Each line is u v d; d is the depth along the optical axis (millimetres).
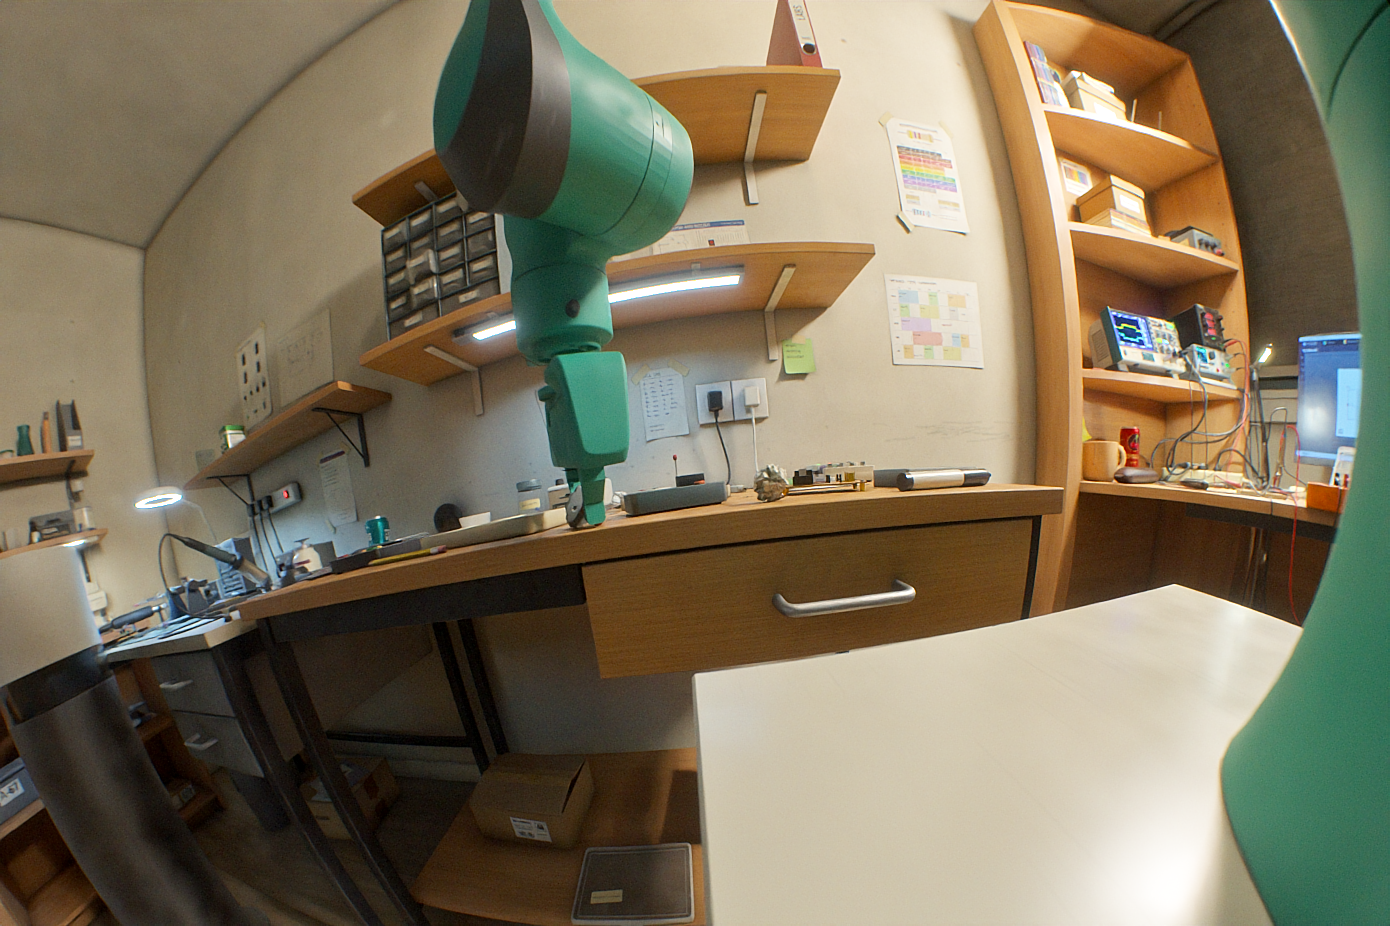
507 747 1007
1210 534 524
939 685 105
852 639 311
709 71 393
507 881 596
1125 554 756
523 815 654
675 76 400
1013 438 731
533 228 210
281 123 509
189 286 649
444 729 1060
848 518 279
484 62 85
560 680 979
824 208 628
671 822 712
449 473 840
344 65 473
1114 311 488
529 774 724
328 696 542
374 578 315
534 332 238
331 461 837
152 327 677
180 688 361
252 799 767
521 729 1035
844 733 95
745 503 340
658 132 150
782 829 70
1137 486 490
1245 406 324
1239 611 77
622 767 893
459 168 121
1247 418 350
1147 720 60
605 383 216
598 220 181
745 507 294
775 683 126
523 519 352
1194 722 50
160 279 619
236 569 515
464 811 773
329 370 764
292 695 392
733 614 310
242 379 764
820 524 281
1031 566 291
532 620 935
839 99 534
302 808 423
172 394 768
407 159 602
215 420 802
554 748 1046
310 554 672
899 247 636
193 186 519
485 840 691
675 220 204
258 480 861
